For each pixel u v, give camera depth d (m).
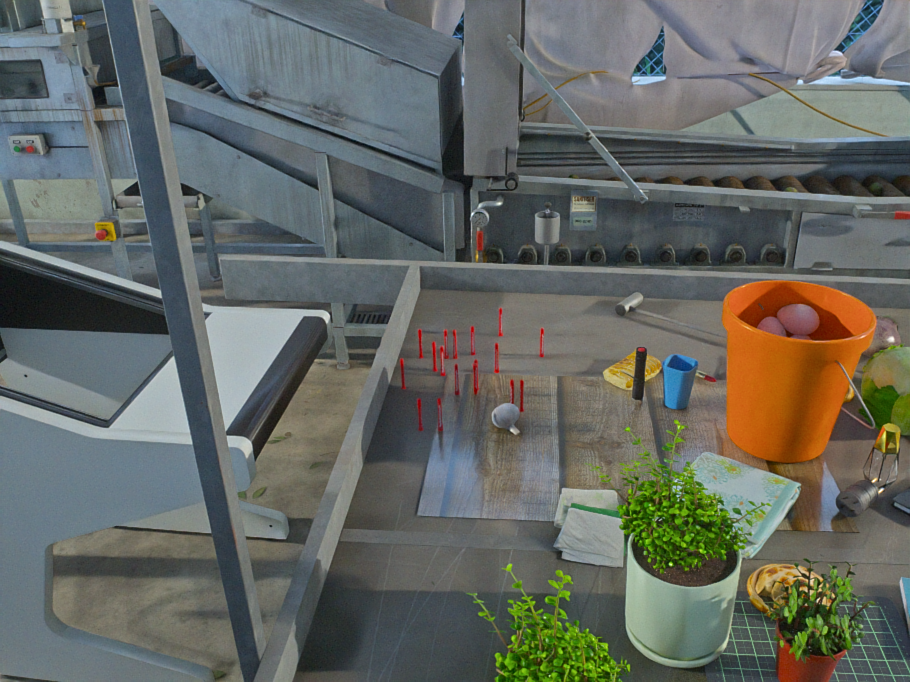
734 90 4.148
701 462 1.476
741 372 1.498
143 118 0.755
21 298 2.142
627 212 2.991
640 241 3.037
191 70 3.658
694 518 1.124
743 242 3.000
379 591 1.280
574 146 3.681
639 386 1.704
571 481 1.509
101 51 3.042
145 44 0.730
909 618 1.177
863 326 1.487
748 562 1.313
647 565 1.105
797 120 4.242
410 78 2.830
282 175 3.039
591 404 1.739
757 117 4.255
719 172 3.651
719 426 1.653
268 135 3.008
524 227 3.055
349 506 1.466
